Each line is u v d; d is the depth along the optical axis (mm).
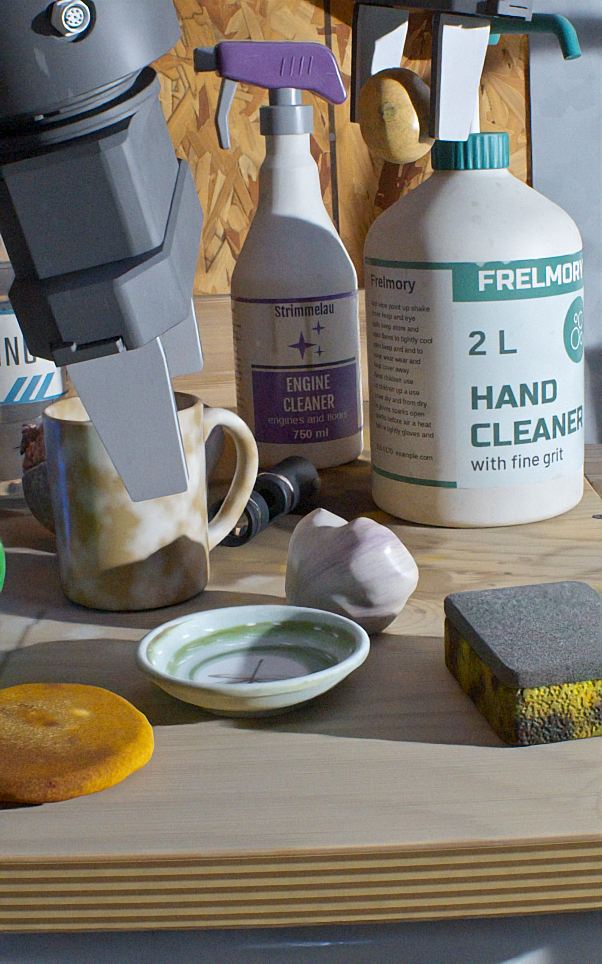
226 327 1179
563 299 816
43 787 519
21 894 495
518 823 498
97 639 692
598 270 1182
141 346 468
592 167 1160
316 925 499
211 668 627
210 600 740
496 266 793
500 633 585
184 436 715
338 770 546
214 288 1191
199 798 528
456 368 810
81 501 713
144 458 504
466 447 821
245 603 733
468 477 825
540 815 503
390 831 498
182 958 542
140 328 466
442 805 514
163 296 469
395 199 1172
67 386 954
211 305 1175
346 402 980
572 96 1145
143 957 542
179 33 471
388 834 496
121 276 458
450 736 570
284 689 569
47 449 725
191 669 625
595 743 556
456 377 812
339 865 491
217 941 542
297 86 944
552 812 504
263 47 934
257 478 863
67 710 571
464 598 627
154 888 494
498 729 562
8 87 438
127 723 559
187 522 727
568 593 627
